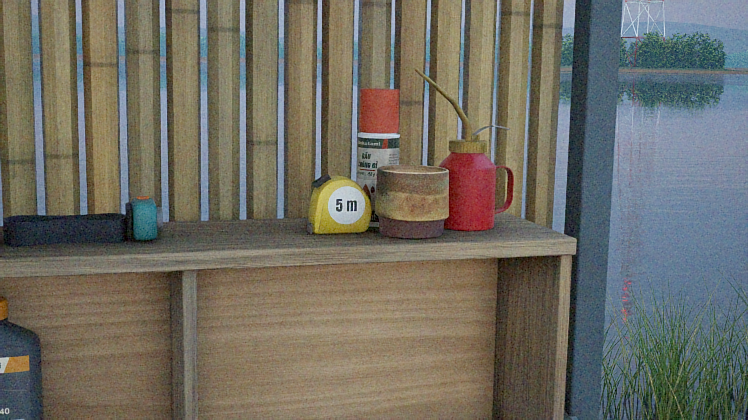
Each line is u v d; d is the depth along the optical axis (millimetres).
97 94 1273
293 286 1280
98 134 1281
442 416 1370
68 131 1272
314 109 1369
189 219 1332
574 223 1457
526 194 1493
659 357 3105
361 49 1375
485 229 1207
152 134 1302
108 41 1268
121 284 1216
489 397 1387
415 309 1334
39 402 1101
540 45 1445
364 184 1216
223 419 1281
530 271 1258
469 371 1371
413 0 1372
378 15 1362
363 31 1370
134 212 1079
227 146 1331
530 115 1471
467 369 1370
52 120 1264
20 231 1050
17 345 1076
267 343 1282
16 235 1049
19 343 1076
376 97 1195
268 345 1282
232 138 1332
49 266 998
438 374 1358
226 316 1260
